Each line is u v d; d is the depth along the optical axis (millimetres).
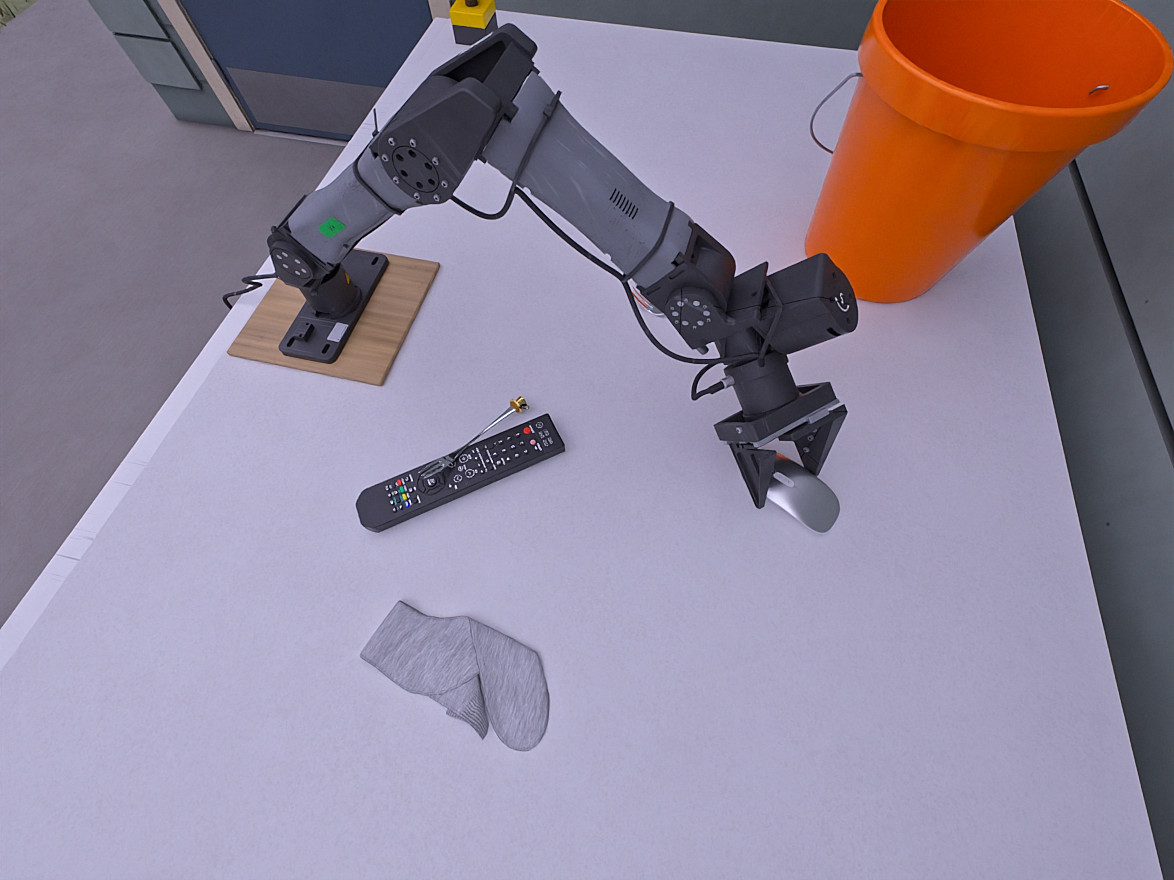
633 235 407
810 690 481
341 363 646
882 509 563
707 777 451
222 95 2008
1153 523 542
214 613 516
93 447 1463
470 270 729
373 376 636
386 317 680
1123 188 653
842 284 438
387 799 445
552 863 424
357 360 648
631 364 653
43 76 2309
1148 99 443
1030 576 529
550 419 593
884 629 506
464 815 439
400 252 746
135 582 531
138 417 1508
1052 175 516
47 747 465
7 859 429
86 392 1548
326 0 1646
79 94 2248
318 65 1836
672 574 531
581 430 610
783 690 482
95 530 560
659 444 601
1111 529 585
